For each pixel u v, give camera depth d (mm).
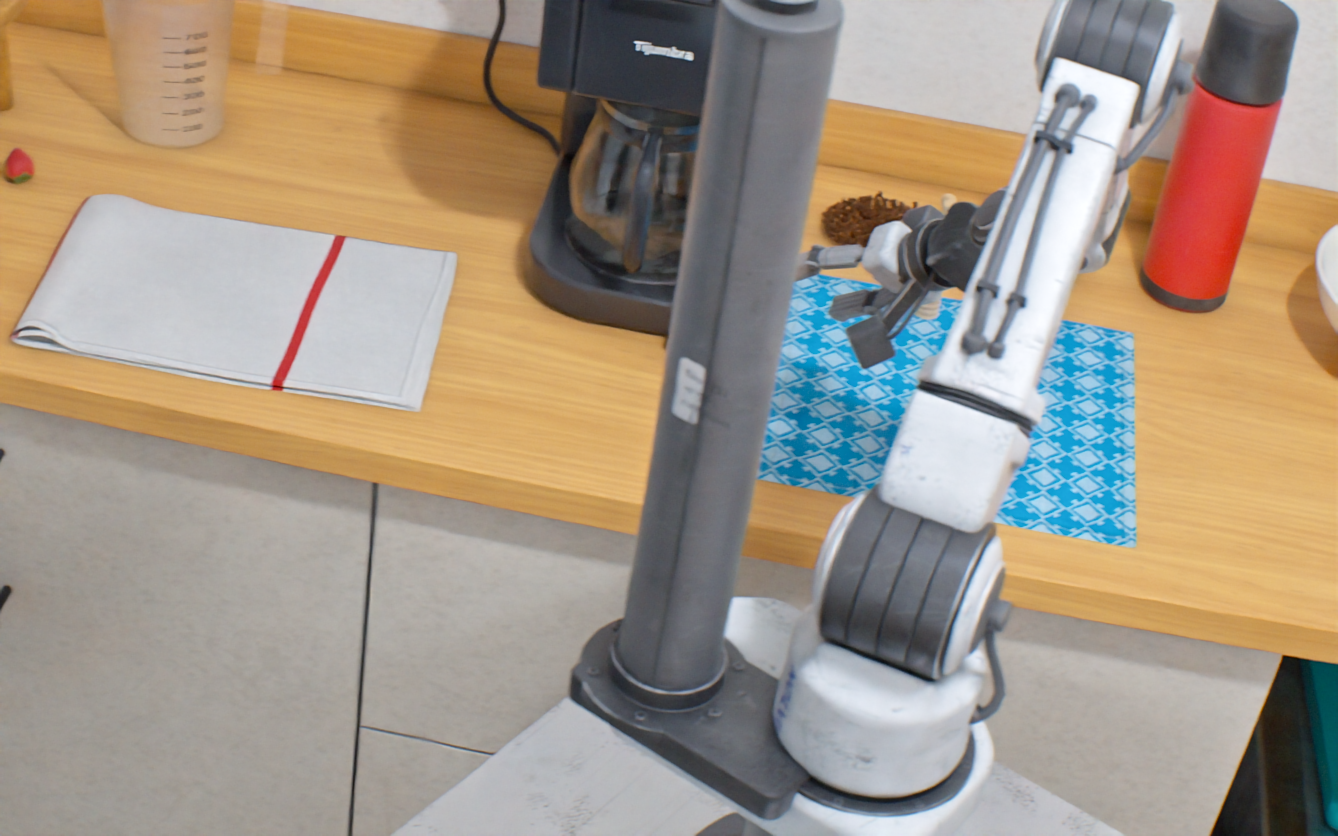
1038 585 1517
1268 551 1547
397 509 1646
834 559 1049
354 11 2027
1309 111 1843
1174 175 1769
